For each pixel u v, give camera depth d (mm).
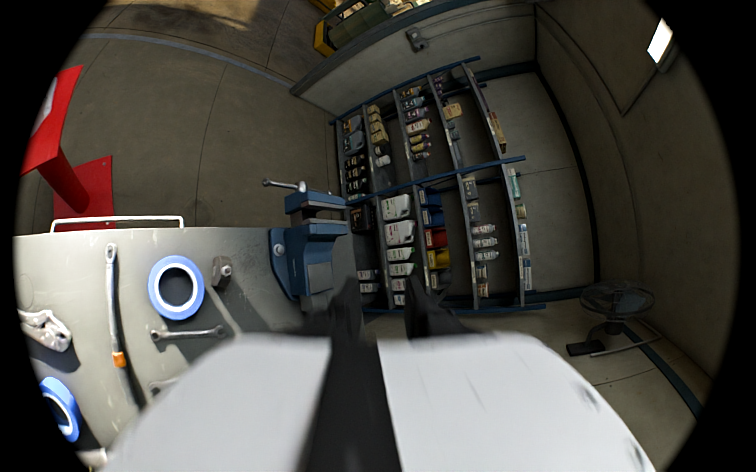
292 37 1523
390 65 1418
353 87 1681
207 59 790
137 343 175
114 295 153
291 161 1583
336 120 1973
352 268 750
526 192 1435
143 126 534
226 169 1094
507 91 1376
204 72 809
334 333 78
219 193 1056
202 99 861
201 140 916
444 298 1857
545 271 1373
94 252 120
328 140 2001
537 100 1227
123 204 505
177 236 288
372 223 1926
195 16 489
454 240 1829
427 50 1226
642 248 487
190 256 311
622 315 367
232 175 1135
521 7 539
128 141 467
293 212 506
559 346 695
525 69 1173
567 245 1252
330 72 1419
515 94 1339
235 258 402
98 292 121
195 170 903
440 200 1693
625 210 629
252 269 436
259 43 1173
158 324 226
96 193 330
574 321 847
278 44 1372
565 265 1266
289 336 71
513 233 1299
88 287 100
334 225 479
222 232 379
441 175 1418
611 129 527
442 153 1830
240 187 1189
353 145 1905
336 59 1256
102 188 363
